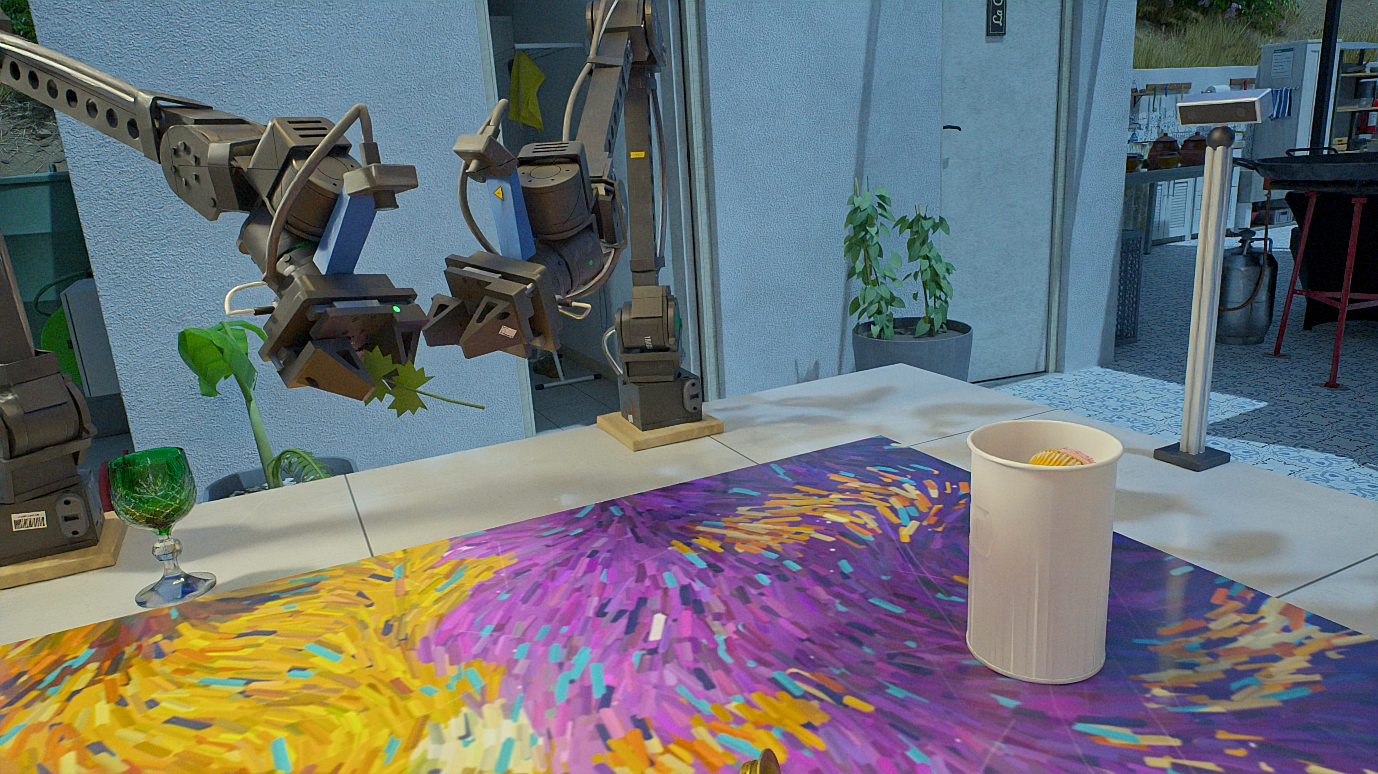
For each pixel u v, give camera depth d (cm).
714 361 340.3
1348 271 372.5
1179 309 551.0
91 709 71.1
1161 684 65.7
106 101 72.3
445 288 283.1
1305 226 411.1
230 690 72.5
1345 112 1013.7
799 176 335.6
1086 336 429.2
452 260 74.0
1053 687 66.2
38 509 96.0
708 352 338.2
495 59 508.2
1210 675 66.4
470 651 76.0
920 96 354.0
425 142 271.2
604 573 88.4
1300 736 59.4
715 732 63.5
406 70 264.6
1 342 92.0
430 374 286.5
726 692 68.1
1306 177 367.7
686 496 106.3
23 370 92.5
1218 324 461.4
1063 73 393.2
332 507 110.5
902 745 61.0
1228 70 904.6
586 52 413.0
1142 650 70.0
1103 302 429.8
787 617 78.1
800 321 349.5
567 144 76.1
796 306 347.1
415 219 274.5
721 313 332.4
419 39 264.5
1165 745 59.3
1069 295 417.7
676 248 336.8
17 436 91.4
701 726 64.3
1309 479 289.7
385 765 62.3
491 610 82.6
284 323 62.3
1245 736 59.7
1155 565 83.1
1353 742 58.5
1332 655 67.8
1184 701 63.6
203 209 67.7
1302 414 350.8
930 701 65.5
